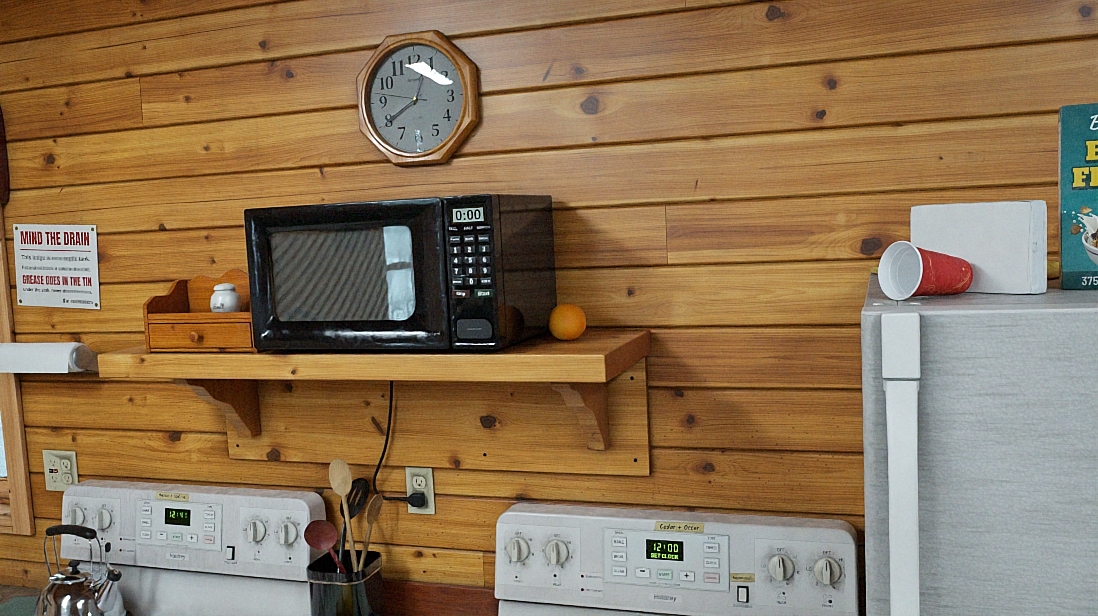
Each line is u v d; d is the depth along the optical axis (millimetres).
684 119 1982
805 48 1891
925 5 1813
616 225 2052
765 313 1969
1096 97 1736
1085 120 1285
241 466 2432
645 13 1989
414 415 2233
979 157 1809
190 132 2380
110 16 2423
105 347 2536
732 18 1930
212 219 2384
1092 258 1299
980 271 1326
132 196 2457
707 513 2010
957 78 1808
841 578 1860
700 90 1965
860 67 1861
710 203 1984
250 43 2298
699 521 1962
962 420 1135
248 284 2124
